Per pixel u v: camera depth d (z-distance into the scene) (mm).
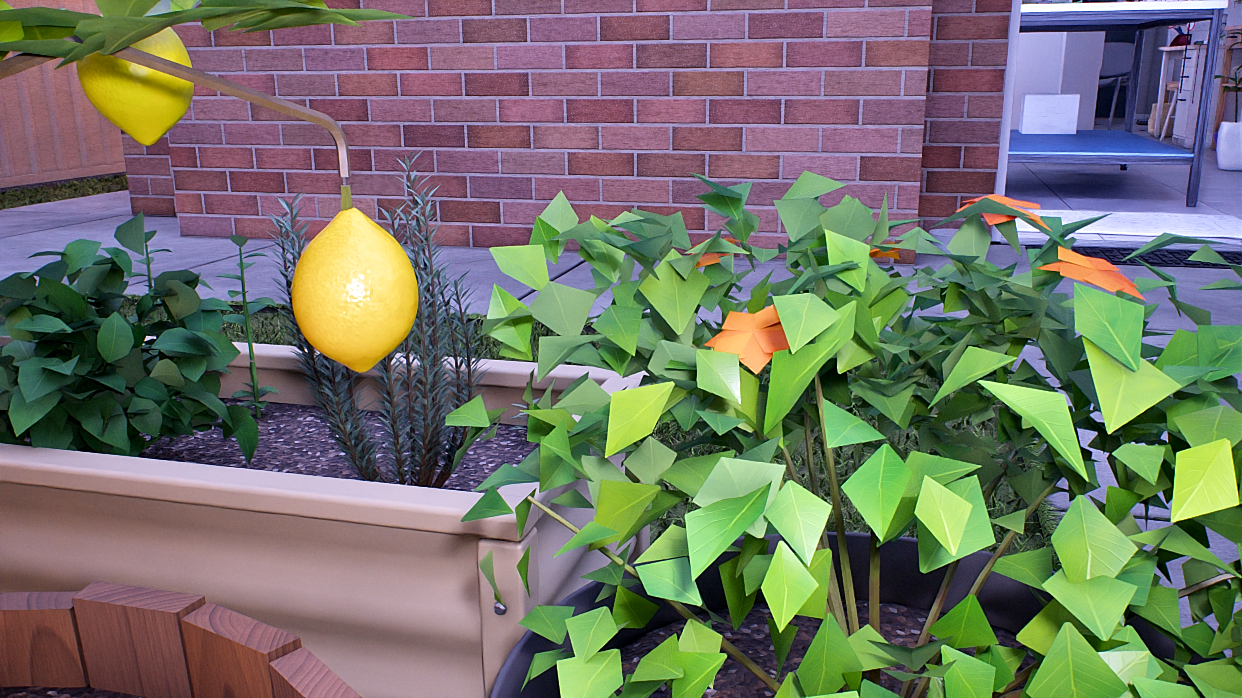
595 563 937
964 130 3568
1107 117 11959
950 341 511
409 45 3505
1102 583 272
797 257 505
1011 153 4690
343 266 446
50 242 3837
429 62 3503
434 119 3552
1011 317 433
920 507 249
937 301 561
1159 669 291
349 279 446
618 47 3324
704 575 686
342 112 3634
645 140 3380
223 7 354
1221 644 386
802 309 299
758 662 620
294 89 3659
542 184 3512
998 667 379
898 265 3273
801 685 330
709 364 319
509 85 3451
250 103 3718
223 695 544
